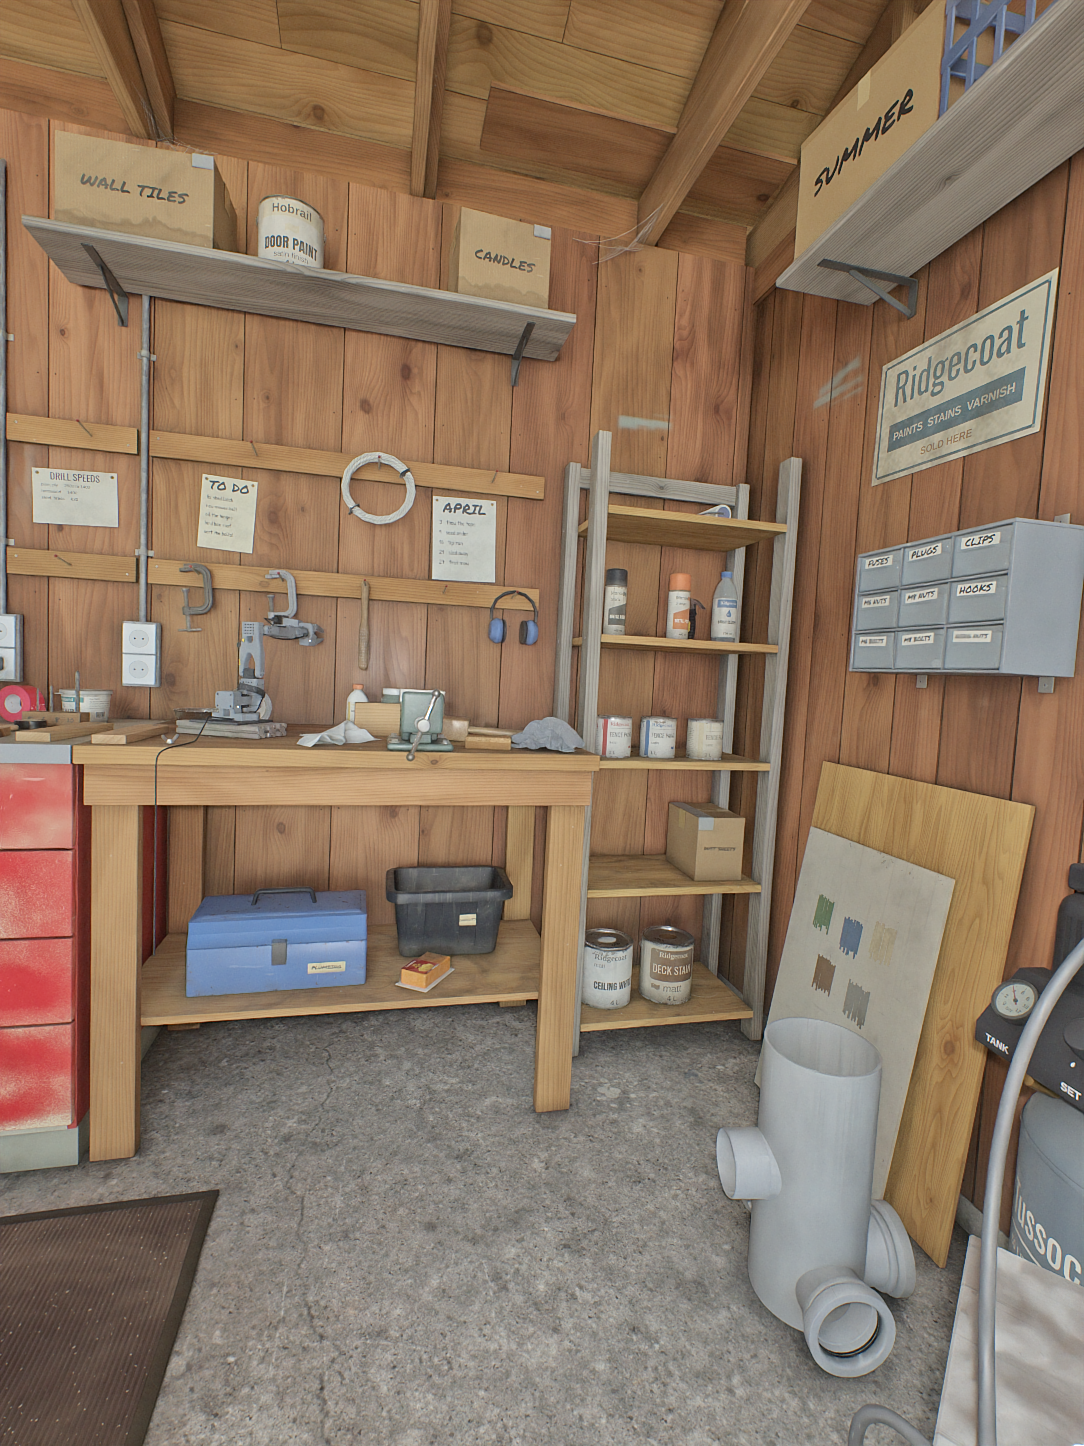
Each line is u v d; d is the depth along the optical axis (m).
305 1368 1.062
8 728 1.448
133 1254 1.243
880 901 1.575
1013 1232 0.868
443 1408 1.014
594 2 1.783
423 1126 1.637
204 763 1.406
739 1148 1.199
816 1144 1.140
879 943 1.553
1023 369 1.327
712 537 2.123
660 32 1.849
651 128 1.967
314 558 2.040
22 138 1.793
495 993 1.706
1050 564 1.179
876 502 1.719
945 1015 1.378
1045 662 1.193
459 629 2.157
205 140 1.957
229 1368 1.057
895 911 1.527
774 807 2.062
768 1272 1.200
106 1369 1.041
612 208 2.248
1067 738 1.221
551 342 2.016
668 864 2.251
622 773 2.324
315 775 1.484
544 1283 1.231
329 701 2.081
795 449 2.070
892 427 1.669
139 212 1.640
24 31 1.810
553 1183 1.474
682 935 2.193
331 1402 1.015
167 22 1.800
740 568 2.300
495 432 2.138
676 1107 1.757
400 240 2.031
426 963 1.766
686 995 2.125
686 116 1.906
